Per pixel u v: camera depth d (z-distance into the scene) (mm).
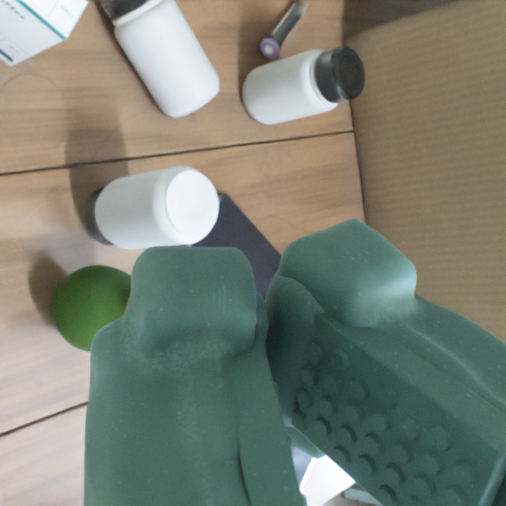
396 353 97
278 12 698
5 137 514
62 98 545
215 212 501
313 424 110
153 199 477
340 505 1901
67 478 536
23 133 523
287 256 105
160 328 90
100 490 78
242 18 667
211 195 499
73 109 550
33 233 526
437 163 701
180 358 92
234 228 637
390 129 732
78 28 556
